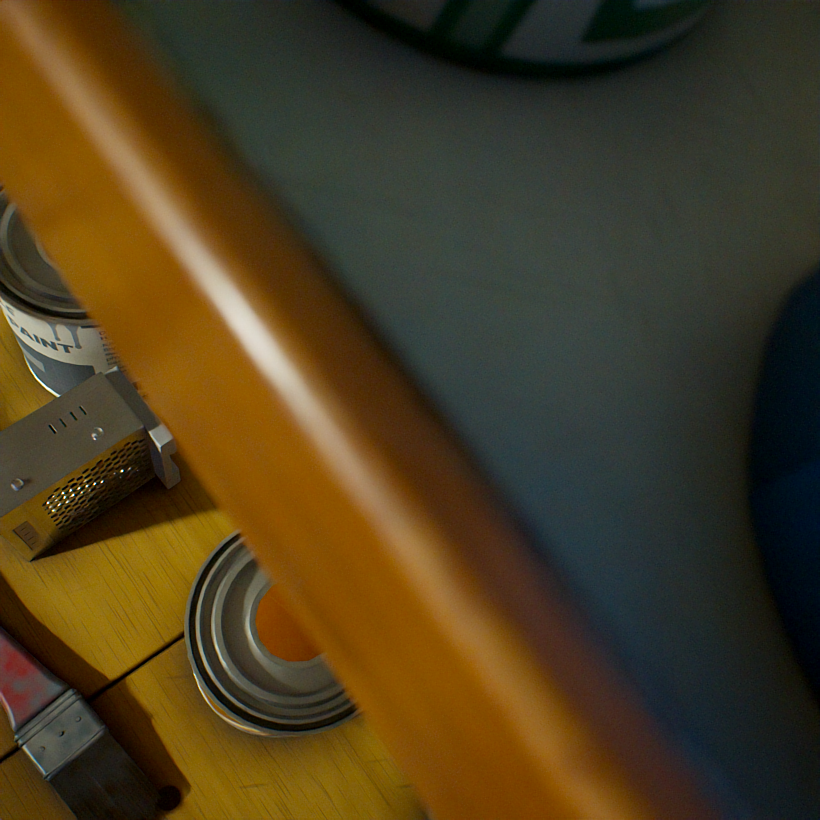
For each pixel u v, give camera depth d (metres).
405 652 0.077
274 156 0.128
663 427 0.125
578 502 0.117
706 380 0.130
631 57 0.147
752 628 0.116
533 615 0.063
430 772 0.098
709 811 0.061
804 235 0.147
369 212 0.128
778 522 0.115
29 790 0.455
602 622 0.065
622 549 0.116
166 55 0.076
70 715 0.461
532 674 0.062
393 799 0.495
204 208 0.070
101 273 0.101
